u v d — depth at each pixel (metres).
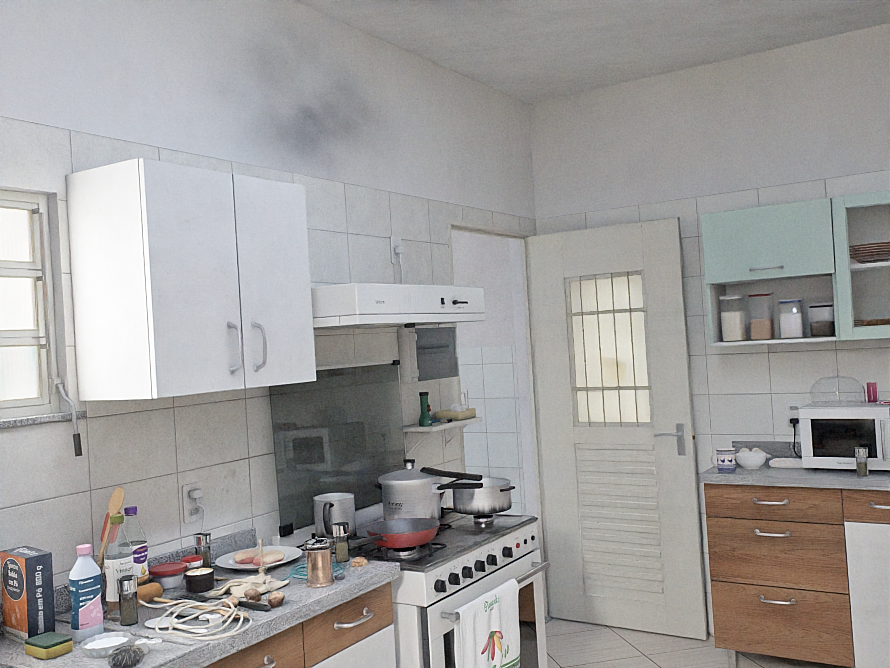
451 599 2.718
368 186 3.586
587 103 4.714
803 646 3.671
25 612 2.064
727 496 3.821
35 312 2.369
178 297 2.312
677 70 4.449
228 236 2.475
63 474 2.356
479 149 4.394
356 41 3.575
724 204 4.341
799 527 3.667
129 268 2.278
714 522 3.853
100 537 2.440
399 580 2.660
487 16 3.538
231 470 2.861
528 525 3.194
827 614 3.619
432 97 4.045
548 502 4.764
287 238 2.682
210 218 2.422
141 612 2.270
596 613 4.622
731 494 3.811
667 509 4.390
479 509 3.128
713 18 3.731
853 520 3.558
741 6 3.613
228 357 2.448
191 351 2.338
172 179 2.318
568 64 4.233
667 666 4.023
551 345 4.731
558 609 4.747
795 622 3.686
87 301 2.372
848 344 4.058
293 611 2.211
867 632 3.542
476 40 3.812
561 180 4.804
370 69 3.646
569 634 4.517
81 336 2.389
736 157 4.307
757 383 4.276
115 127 2.562
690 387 4.338
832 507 3.598
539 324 4.769
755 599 3.769
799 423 4.171
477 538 2.946
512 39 3.828
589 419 4.623
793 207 3.869
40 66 2.373
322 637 2.342
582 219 4.742
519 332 4.906
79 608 2.063
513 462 4.999
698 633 4.318
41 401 2.363
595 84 4.605
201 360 2.365
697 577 4.313
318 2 3.293
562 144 4.797
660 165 4.509
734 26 3.849
